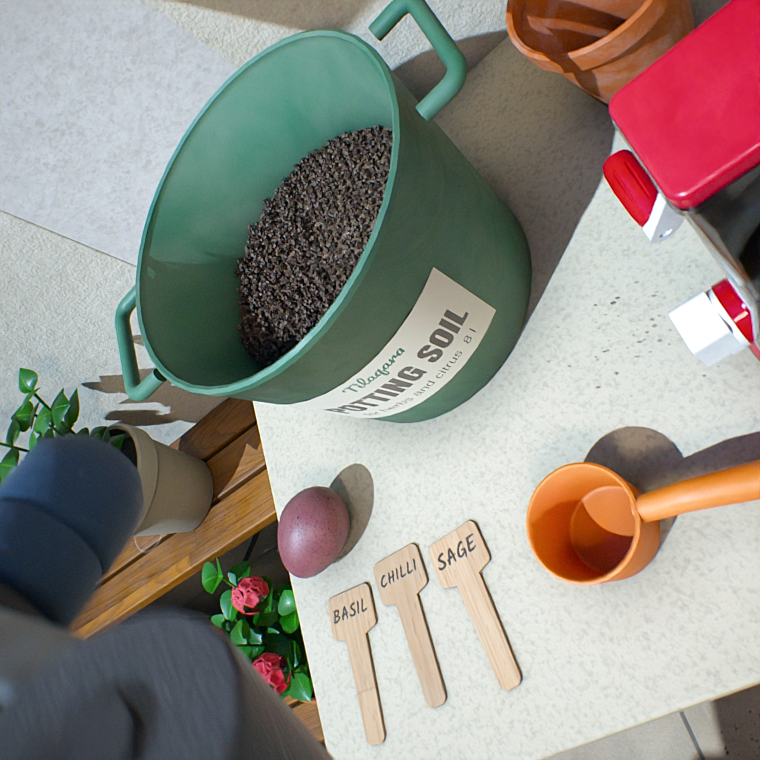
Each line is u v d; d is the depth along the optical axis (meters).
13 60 0.572
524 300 0.562
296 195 0.596
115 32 0.576
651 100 0.257
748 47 0.239
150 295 0.565
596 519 0.488
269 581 0.914
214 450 1.007
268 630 0.934
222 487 0.974
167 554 1.011
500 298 0.531
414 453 0.606
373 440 0.638
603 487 0.491
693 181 0.239
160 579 1.007
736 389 0.457
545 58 0.494
